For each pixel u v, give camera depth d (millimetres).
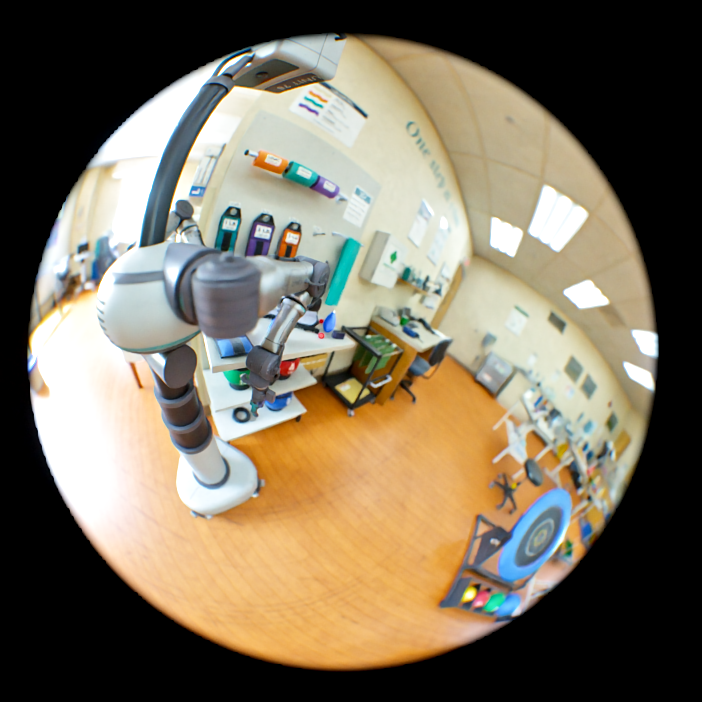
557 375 2240
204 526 423
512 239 1679
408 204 1124
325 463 1065
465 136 525
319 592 323
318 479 948
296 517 692
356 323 1641
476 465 1366
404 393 2139
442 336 2331
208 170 316
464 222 2067
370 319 1771
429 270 2096
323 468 1028
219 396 727
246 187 463
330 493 888
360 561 531
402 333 1581
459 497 1005
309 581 374
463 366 4148
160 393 252
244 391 824
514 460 1527
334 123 411
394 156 731
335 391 1595
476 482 1162
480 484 1142
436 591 295
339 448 1208
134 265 104
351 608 245
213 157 286
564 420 1757
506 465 1421
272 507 694
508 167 547
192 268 145
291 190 592
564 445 1615
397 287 1775
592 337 1240
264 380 369
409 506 908
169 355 216
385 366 1712
